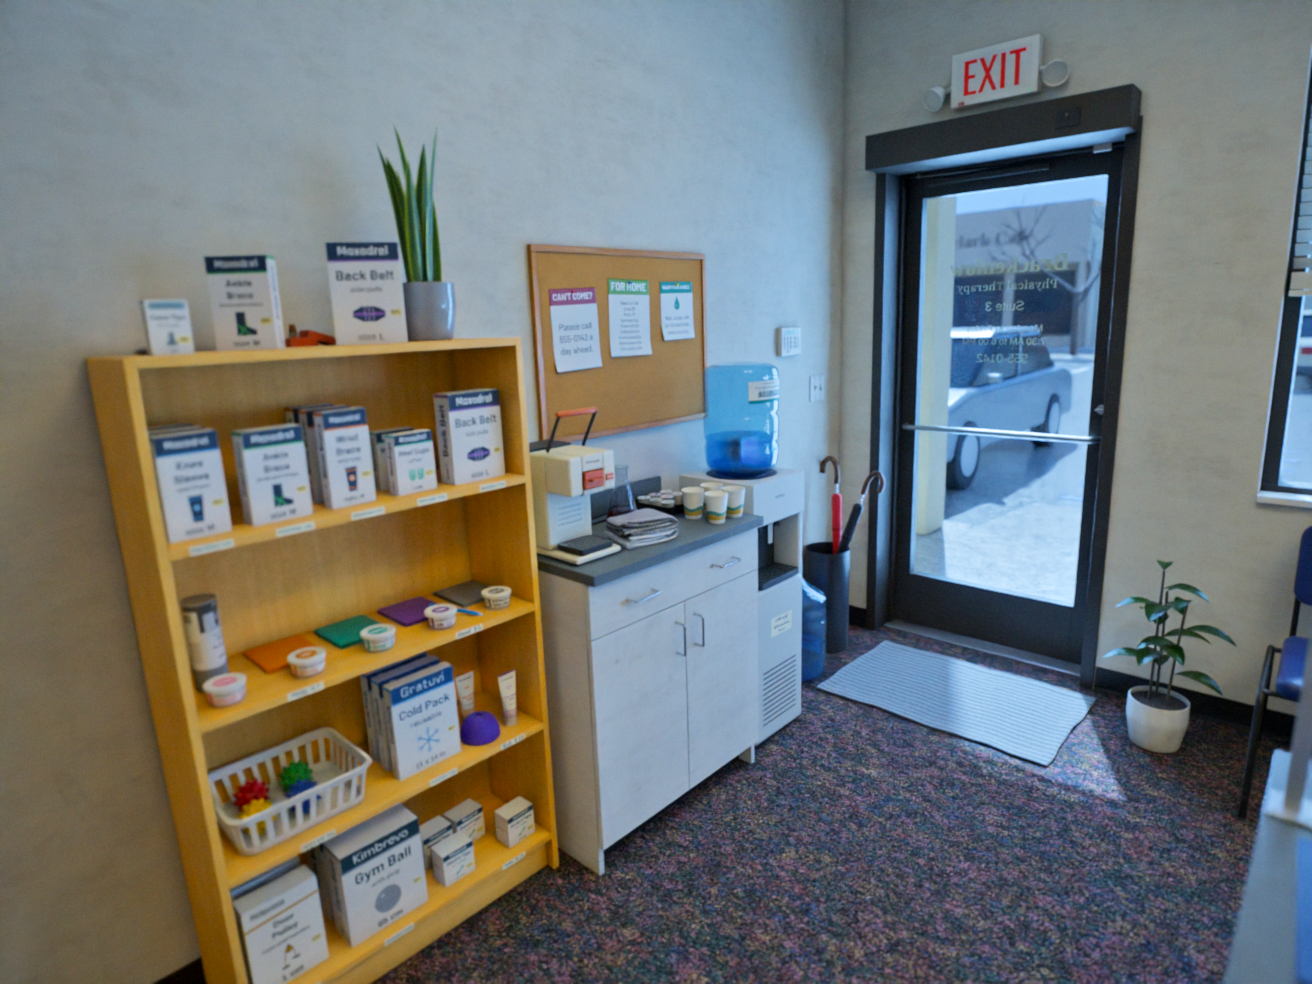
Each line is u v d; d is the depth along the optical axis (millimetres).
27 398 1416
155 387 1562
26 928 1505
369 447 1678
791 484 2683
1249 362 2543
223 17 1577
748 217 2955
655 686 2183
